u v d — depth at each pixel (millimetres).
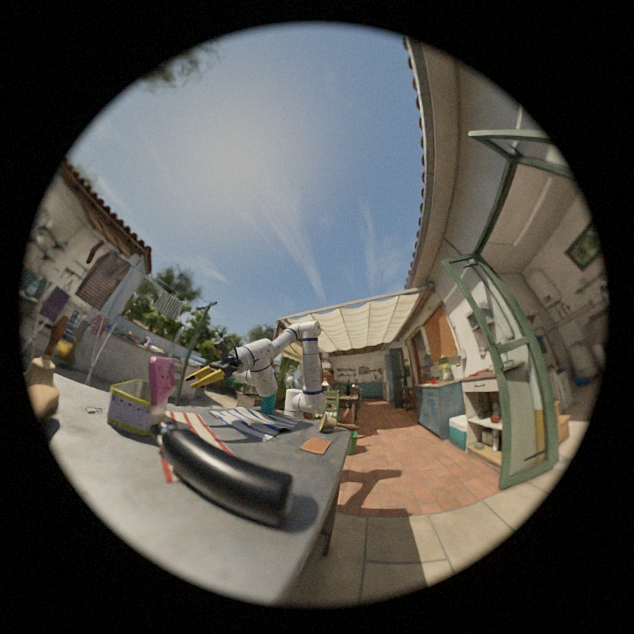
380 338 3763
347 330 3218
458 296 1051
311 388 803
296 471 134
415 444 828
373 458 795
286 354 2691
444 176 438
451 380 1121
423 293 1875
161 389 125
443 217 835
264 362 461
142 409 69
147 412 75
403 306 2177
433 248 1262
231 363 347
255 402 1726
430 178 520
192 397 1636
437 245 1197
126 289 942
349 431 345
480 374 518
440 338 1507
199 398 1878
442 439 667
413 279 1833
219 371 276
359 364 6678
